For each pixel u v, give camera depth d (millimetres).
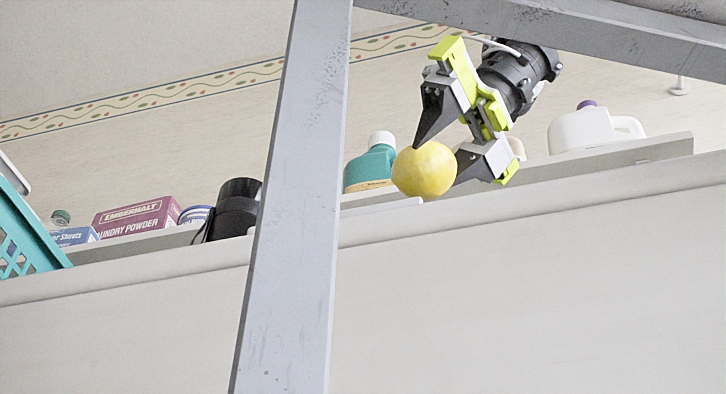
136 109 2264
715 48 413
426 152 757
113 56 2298
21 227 931
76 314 552
